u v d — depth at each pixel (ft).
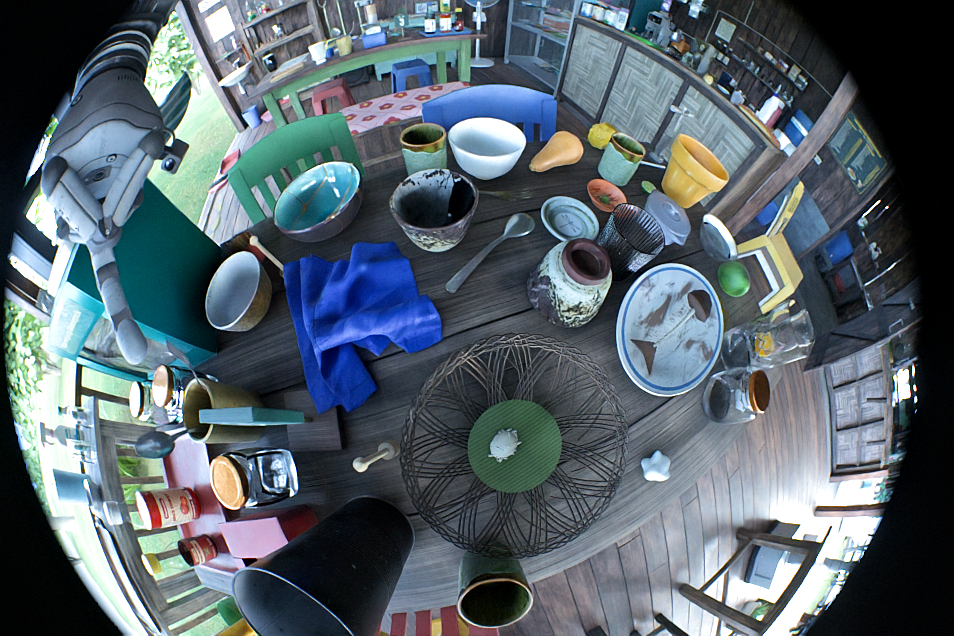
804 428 2.669
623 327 1.030
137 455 1.529
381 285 1.154
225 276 1.022
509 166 1.218
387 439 0.956
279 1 2.250
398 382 1.030
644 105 3.520
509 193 1.347
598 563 2.491
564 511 0.854
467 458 0.904
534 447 0.904
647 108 3.499
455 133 1.219
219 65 3.315
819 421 2.589
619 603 2.136
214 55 2.810
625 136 1.199
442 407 0.907
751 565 1.628
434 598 0.716
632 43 2.626
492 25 5.966
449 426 0.976
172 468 0.782
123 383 3.046
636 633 1.689
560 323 1.081
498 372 1.045
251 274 1.121
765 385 0.660
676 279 1.139
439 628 2.077
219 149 6.015
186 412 0.652
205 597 0.847
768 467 2.590
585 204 1.346
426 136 1.224
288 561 0.320
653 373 0.978
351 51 2.652
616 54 3.210
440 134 1.176
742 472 2.685
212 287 0.961
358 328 0.962
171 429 0.878
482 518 0.855
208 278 1.087
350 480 0.894
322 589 0.286
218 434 0.664
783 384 3.173
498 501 0.878
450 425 0.978
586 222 1.254
